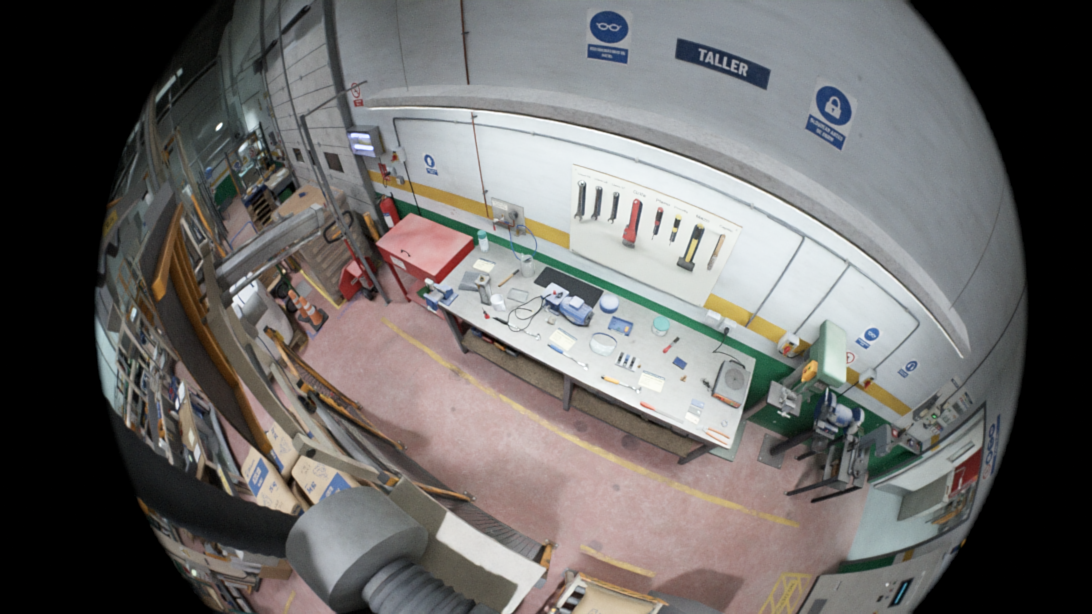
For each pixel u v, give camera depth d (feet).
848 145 2.584
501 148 6.121
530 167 6.173
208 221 12.504
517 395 9.363
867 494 6.093
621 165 5.158
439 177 7.786
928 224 2.078
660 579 6.048
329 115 7.514
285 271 11.478
